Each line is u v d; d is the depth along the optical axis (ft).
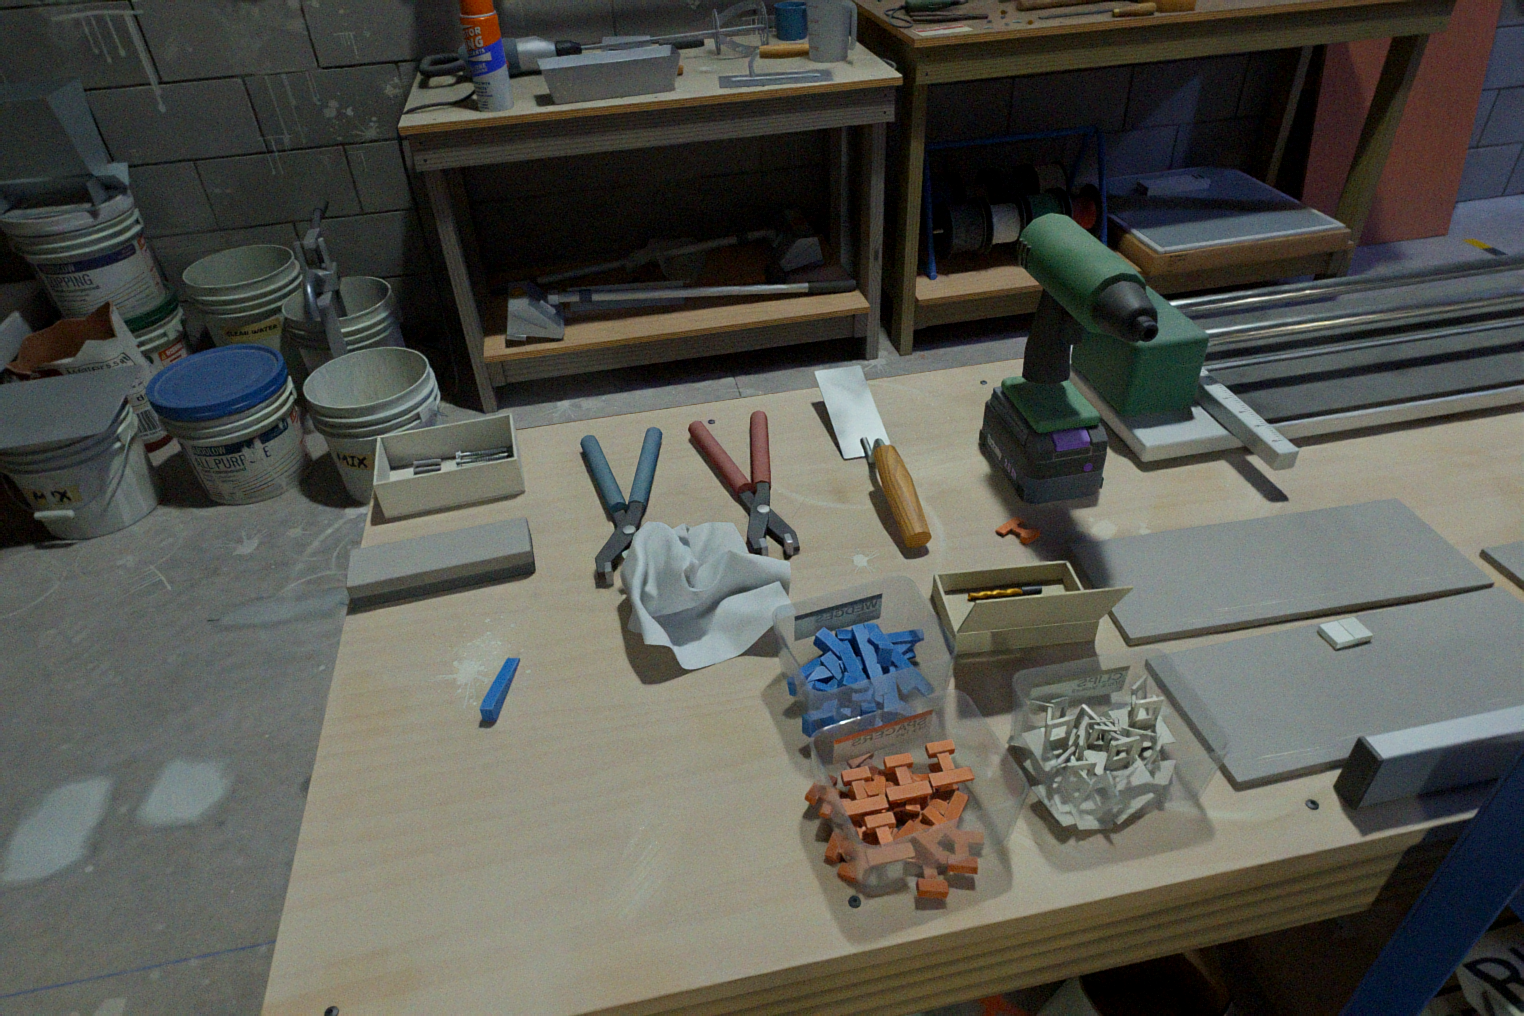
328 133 8.898
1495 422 3.065
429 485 2.896
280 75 8.545
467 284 8.144
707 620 2.467
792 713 2.246
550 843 1.999
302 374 9.235
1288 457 2.743
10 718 6.123
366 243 9.551
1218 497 2.822
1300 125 10.774
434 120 7.210
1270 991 4.119
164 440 8.609
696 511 2.884
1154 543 2.631
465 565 2.612
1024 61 7.779
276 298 8.752
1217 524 2.683
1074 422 2.726
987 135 10.136
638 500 2.849
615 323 8.826
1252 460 2.961
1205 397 3.032
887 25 8.047
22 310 8.563
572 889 1.913
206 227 9.173
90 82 8.300
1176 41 7.924
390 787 2.131
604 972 1.777
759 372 9.237
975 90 9.830
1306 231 9.211
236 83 8.514
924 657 2.321
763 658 2.391
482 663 2.421
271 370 7.686
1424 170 10.638
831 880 1.903
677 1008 1.817
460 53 7.984
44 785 5.687
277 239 9.366
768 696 2.291
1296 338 3.340
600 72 7.298
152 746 5.887
